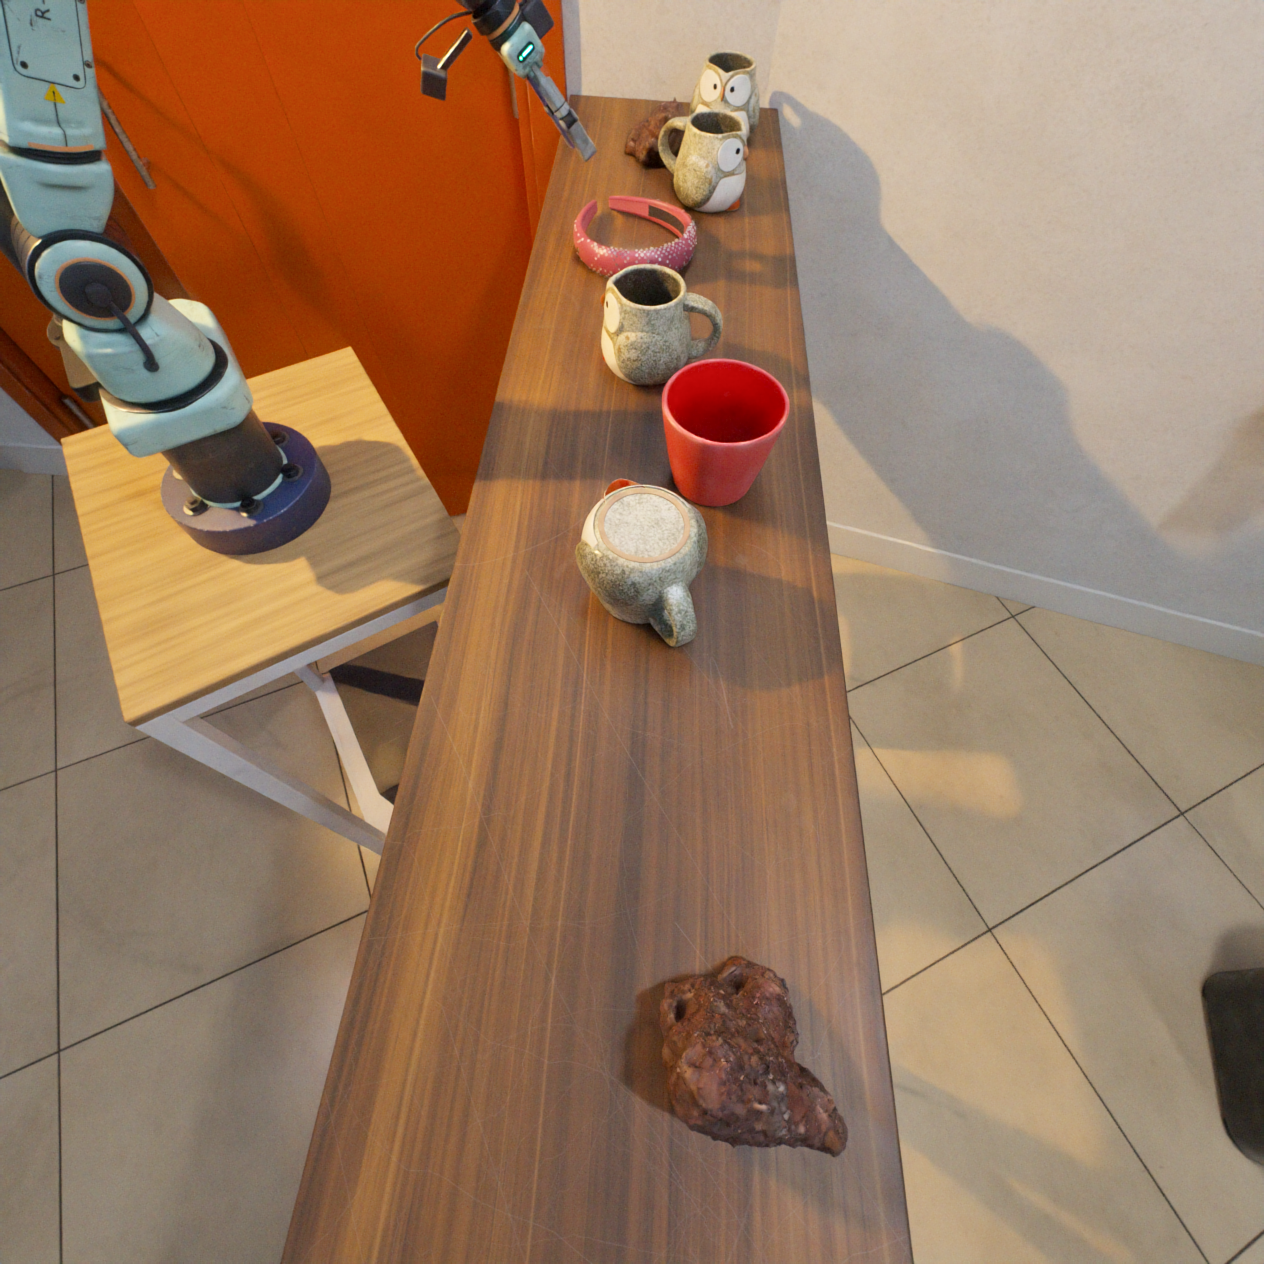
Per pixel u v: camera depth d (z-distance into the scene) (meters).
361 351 1.357
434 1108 0.365
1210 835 1.492
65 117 0.437
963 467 1.491
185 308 0.655
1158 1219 1.142
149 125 0.953
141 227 1.292
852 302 1.246
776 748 0.481
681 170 0.822
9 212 0.522
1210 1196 1.161
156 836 1.407
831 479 1.645
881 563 1.840
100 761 1.486
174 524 0.742
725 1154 0.360
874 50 0.928
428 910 0.417
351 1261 0.332
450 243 1.232
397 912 0.416
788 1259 0.339
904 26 0.898
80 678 1.588
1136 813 1.512
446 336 1.391
